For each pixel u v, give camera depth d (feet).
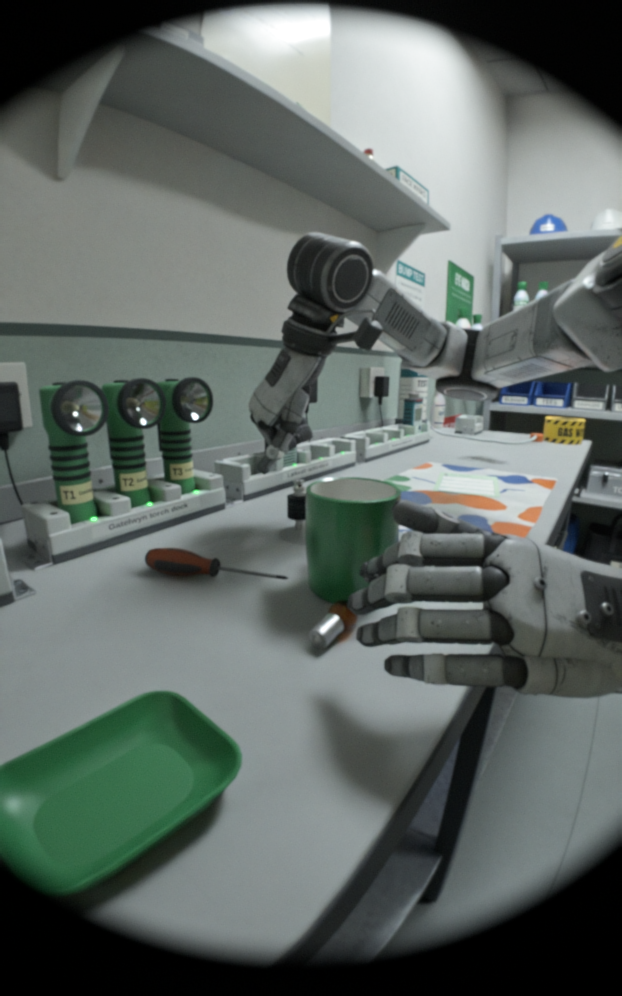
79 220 1.844
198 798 0.577
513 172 7.157
